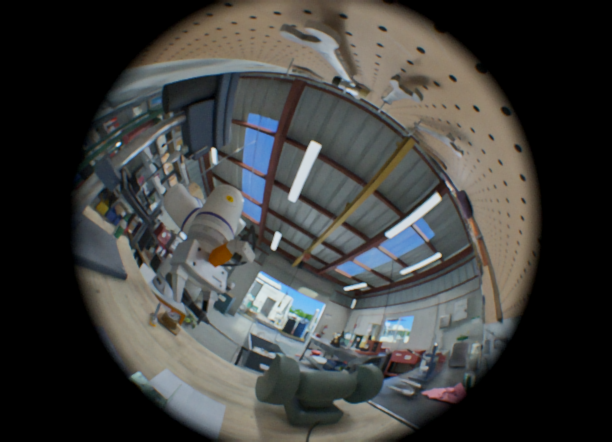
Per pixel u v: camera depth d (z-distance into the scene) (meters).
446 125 0.058
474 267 1.000
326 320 4.635
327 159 2.073
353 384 0.153
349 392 0.123
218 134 0.430
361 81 0.150
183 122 0.240
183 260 0.124
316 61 0.115
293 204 3.336
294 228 3.837
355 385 0.149
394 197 2.069
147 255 0.727
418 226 2.163
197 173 3.122
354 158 1.944
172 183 1.967
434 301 1.806
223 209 0.236
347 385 0.148
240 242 0.183
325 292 5.219
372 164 1.874
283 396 0.090
